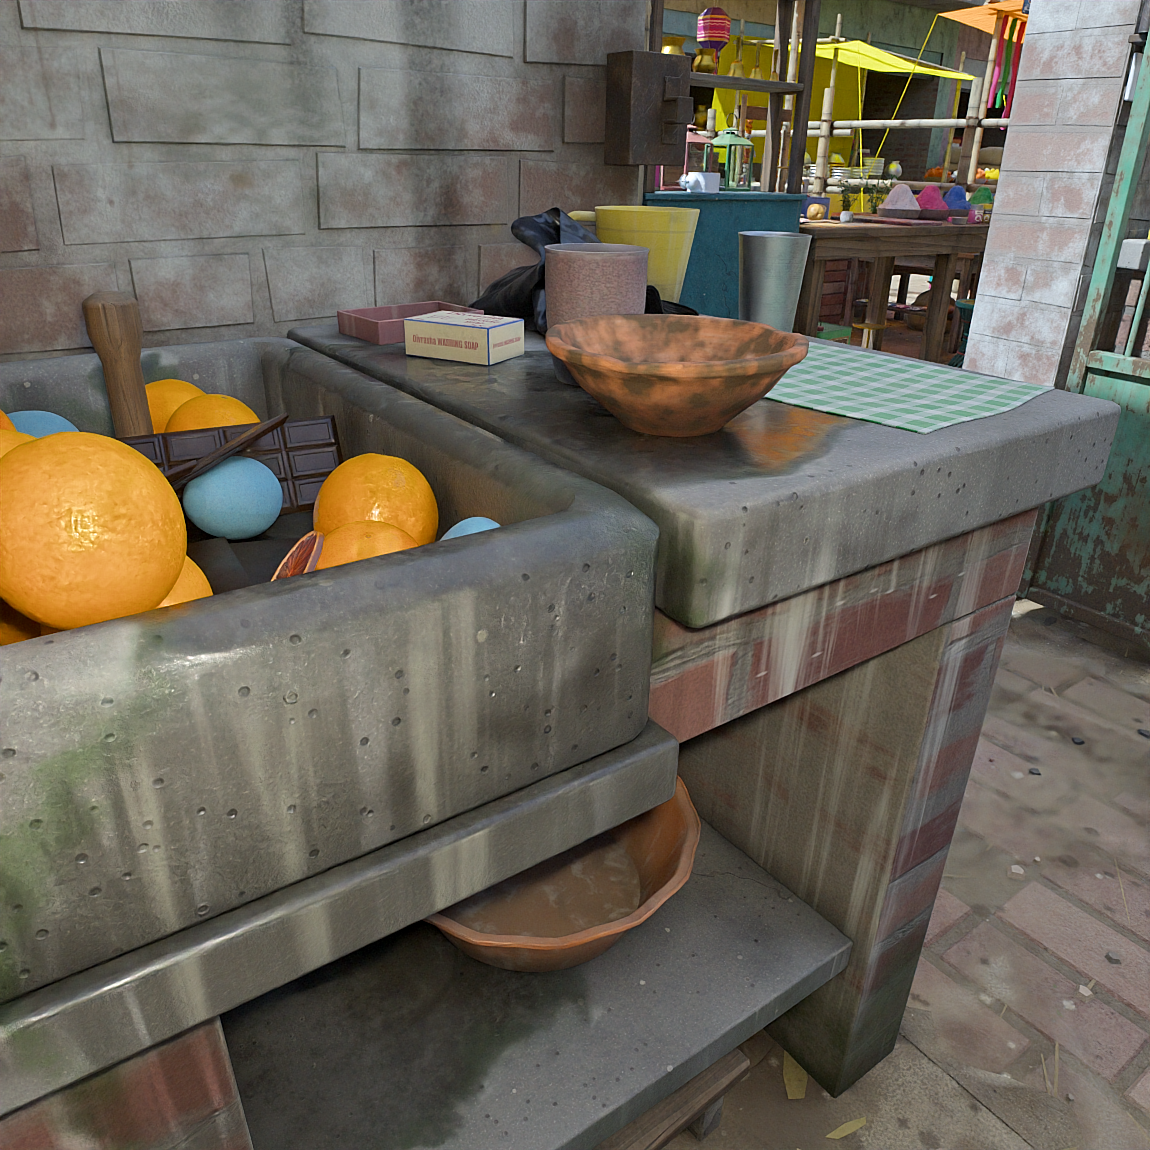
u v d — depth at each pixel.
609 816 0.481
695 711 0.559
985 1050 1.045
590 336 0.613
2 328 0.764
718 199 2.954
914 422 0.601
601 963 0.866
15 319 0.768
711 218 2.977
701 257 3.013
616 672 0.457
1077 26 1.686
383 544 0.479
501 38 0.928
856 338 5.479
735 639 0.556
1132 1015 1.093
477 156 0.963
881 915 0.861
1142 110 1.597
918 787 0.800
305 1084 0.743
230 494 0.587
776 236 0.887
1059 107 1.751
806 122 3.080
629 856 0.996
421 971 0.853
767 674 0.591
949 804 0.858
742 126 5.568
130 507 0.334
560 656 0.429
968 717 0.809
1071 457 0.653
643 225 0.928
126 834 0.329
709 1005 0.823
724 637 0.549
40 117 0.726
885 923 0.874
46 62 0.714
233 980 0.371
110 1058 0.349
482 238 1.003
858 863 0.866
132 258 0.806
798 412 0.624
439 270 0.985
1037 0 1.732
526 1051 0.777
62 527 0.319
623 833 1.012
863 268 6.118
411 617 0.370
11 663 0.298
